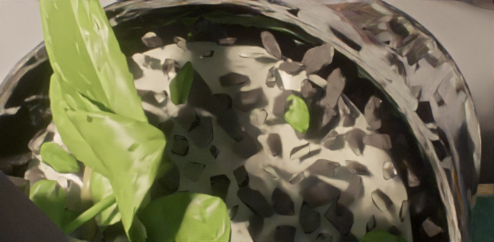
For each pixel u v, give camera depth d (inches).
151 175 6.40
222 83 7.95
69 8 7.40
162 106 8.09
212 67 7.97
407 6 15.88
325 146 7.89
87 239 8.08
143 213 6.75
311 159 7.92
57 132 8.21
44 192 8.11
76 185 8.19
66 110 6.91
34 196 8.13
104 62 7.34
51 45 7.36
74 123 6.73
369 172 7.85
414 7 15.88
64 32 7.37
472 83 15.99
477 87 16.00
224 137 7.99
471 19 15.95
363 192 7.93
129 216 6.50
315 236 7.98
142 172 6.42
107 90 7.40
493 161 16.06
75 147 7.66
